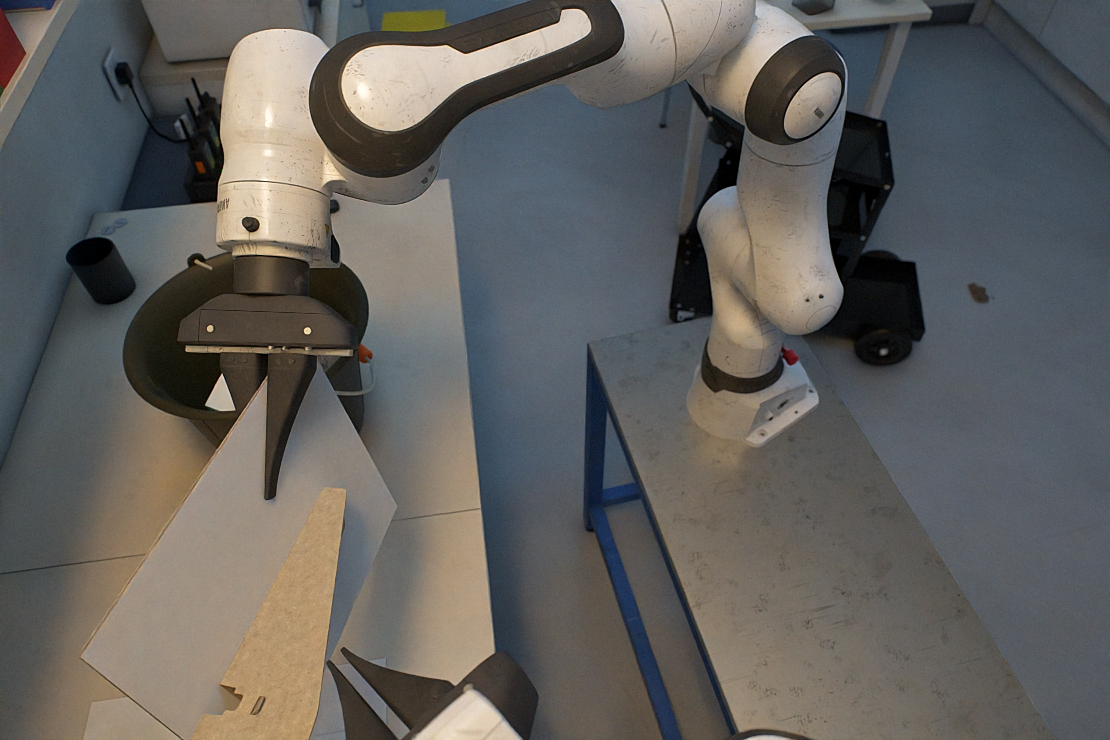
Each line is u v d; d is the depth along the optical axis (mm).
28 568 1087
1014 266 2516
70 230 1490
